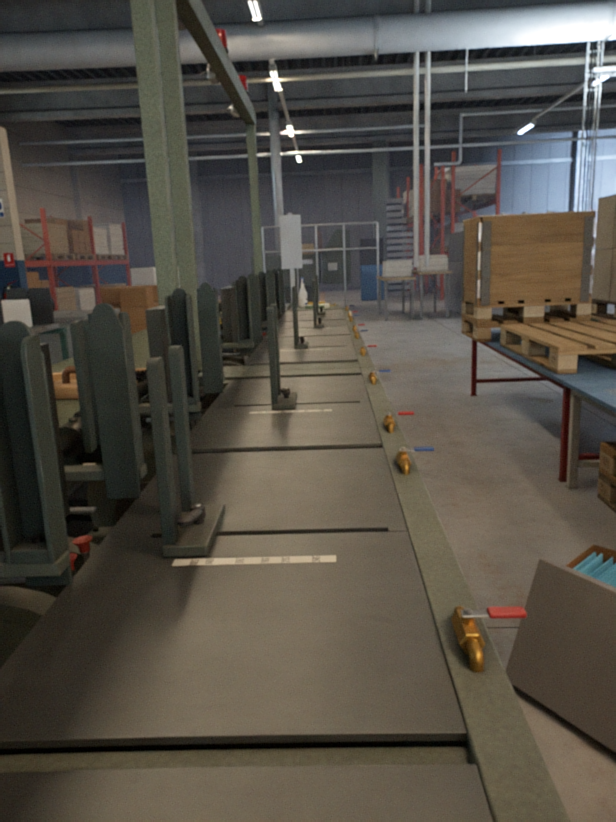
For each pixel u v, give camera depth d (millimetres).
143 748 610
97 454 1047
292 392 1423
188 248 1847
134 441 828
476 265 4852
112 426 824
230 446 1074
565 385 3324
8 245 8159
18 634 674
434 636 519
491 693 450
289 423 1209
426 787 374
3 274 8239
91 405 965
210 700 454
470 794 368
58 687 476
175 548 672
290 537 713
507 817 353
